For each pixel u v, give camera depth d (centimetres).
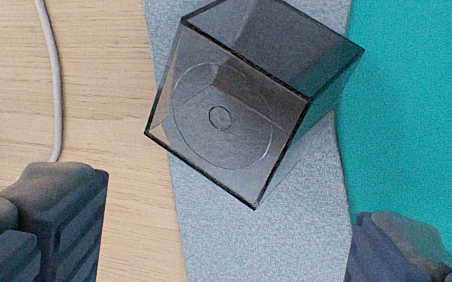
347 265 10.3
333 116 36.9
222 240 45.0
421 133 34.6
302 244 41.8
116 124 46.7
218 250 45.6
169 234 48.9
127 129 46.4
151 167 46.9
